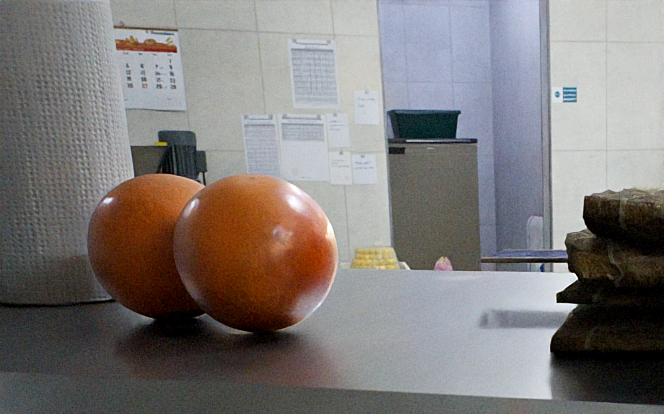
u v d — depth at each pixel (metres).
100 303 0.605
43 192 0.581
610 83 5.091
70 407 0.385
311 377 0.391
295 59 4.694
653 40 5.107
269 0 4.624
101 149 0.596
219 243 0.456
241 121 4.685
